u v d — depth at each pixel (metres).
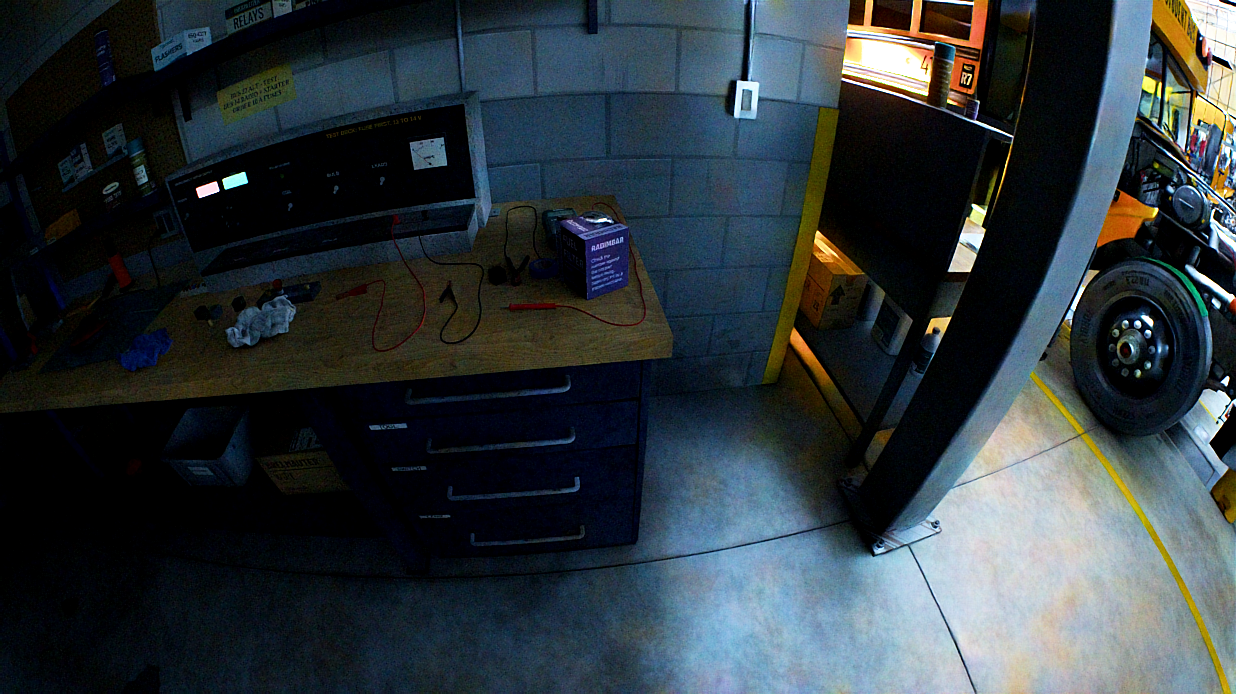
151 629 0.910
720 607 1.234
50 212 0.837
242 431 1.328
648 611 1.234
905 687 0.943
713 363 1.886
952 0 2.052
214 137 0.986
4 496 0.872
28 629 0.588
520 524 1.211
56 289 1.037
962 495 1.462
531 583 1.305
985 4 1.777
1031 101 0.605
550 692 1.035
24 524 0.968
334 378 0.745
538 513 1.184
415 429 0.927
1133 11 0.282
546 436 0.989
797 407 1.896
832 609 1.190
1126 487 1.296
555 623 1.203
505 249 1.071
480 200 1.131
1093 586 0.991
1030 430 1.690
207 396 0.721
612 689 1.045
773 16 1.045
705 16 1.041
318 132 0.923
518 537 1.257
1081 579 1.035
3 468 1.038
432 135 0.989
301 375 0.729
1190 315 0.989
